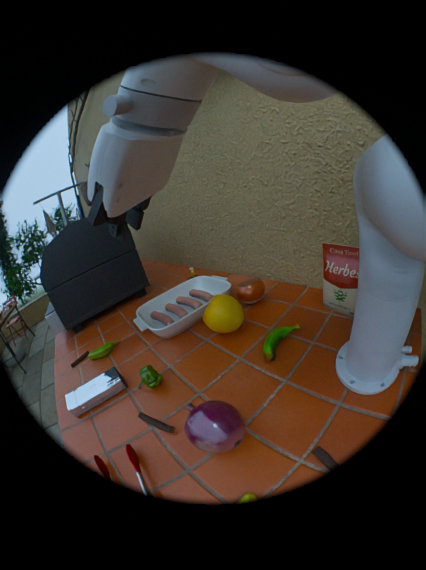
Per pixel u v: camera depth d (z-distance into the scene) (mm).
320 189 367
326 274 370
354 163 276
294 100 71
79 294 564
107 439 211
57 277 504
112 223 213
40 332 2577
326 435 161
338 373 236
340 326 334
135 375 358
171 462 176
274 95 72
